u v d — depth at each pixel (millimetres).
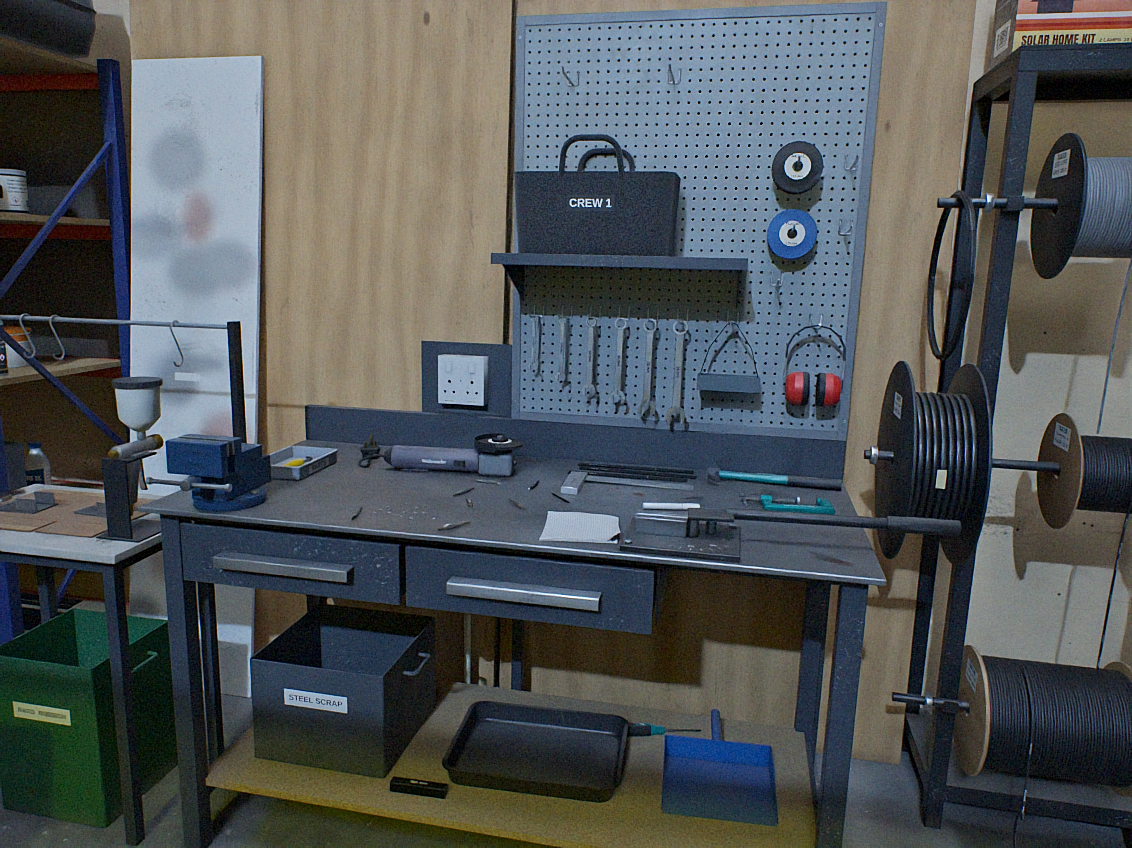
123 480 1848
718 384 2035
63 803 2044
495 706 2205
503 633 2575
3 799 2085
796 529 1710
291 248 2543
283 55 2470
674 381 2099
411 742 2108
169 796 2155
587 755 2063
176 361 2604
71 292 2790
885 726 2358
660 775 1996
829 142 1977
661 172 1861
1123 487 1771
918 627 2352
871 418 2259
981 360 1875
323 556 1718
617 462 2239
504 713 2202
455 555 1652
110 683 2012
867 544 1628
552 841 1772
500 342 2438
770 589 2378
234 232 2529
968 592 1974
